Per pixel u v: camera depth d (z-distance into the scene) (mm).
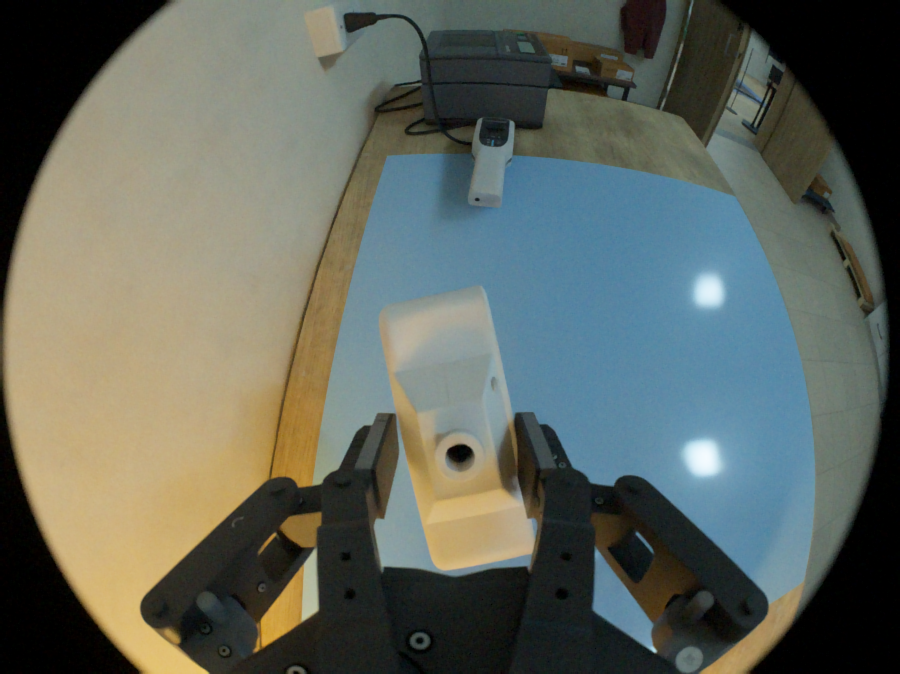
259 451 331
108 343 145
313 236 440
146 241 170
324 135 422
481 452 99
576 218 444
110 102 91
